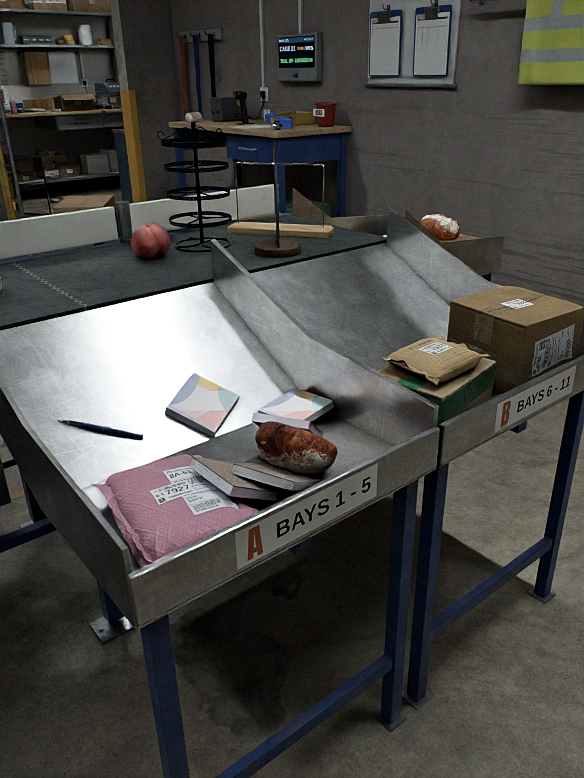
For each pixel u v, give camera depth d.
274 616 1.642
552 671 1.482
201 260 1.642
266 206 2.100
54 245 1.716
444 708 1.400
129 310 1.360
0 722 1.384
